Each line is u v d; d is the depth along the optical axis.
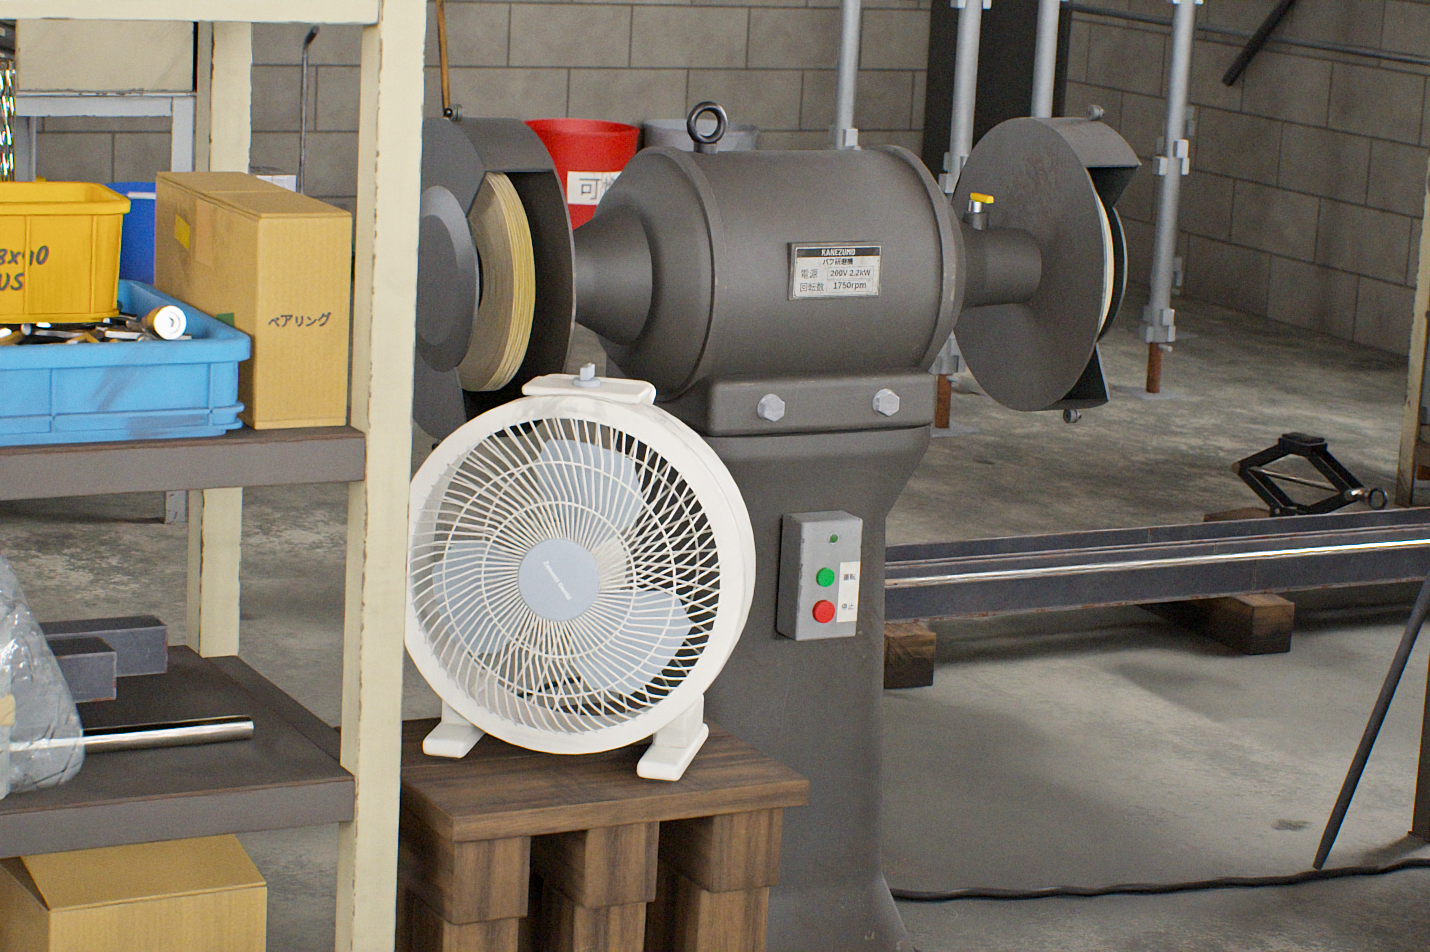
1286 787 5.124
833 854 4.029
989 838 4.796
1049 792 5.032
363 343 3.138
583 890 3.352
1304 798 5.072
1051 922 4.452
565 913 3.393
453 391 3.743
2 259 3.133
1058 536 6.074
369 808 3.226
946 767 5.133
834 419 3.881
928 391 3.933
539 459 3.345
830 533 3.873
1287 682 5.740
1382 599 6.384
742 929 3.472
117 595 5.902
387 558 3.178
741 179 3.832
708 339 3.784
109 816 3.103
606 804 3.316
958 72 7.646
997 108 10.720
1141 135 10.326
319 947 4.211
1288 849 4.819
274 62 9.722
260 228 3.092
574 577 3.350
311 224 3.114
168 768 3.206
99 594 5.902
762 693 3.941
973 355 4.241
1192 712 5.518
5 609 3.058
